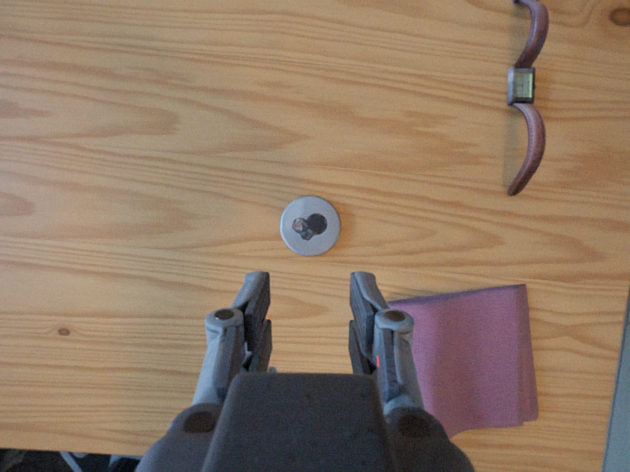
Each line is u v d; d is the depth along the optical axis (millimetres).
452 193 320
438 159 317
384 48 309
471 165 319
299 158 314
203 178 313
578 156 321
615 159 322
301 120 311
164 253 317
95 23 300
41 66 302
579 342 334
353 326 189
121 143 308
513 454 341
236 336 132
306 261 321
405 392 103
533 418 337
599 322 333
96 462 952
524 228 325
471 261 325
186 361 325
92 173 310
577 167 322
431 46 310
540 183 322
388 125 314
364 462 53
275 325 325
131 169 310
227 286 321
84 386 324
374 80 311
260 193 315
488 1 308
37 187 309
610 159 322
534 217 324
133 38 302
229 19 303
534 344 333
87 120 306
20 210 310
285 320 325
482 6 308
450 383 319
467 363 324
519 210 323
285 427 60
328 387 69
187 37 303
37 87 303
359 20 306
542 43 292
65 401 325
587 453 343
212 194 314
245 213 316
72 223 312
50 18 299
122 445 329
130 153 309
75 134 307
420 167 318
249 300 157
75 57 302
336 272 323
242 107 309
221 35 304
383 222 320
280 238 319
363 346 149
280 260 320
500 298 323
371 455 54
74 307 318
